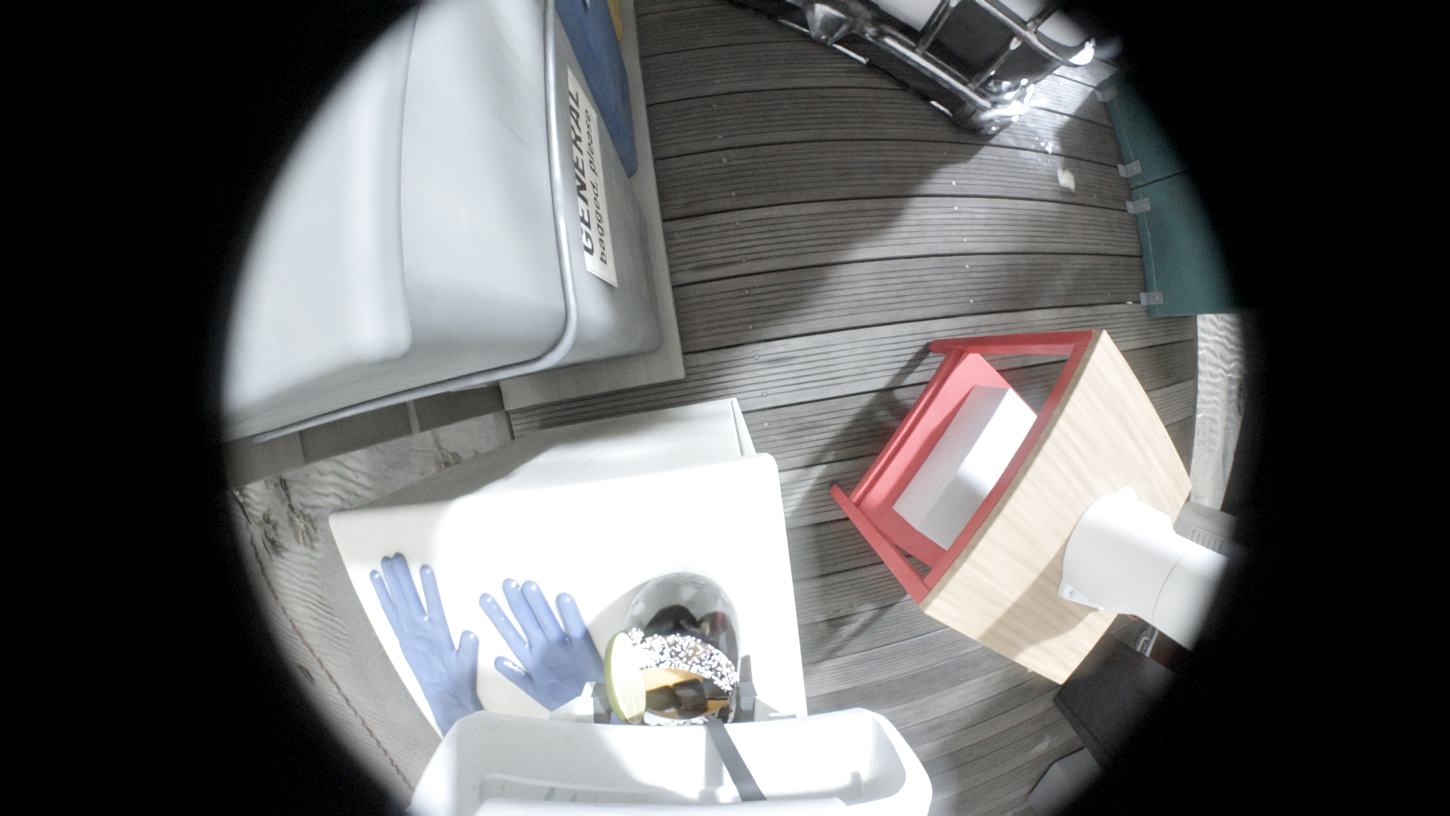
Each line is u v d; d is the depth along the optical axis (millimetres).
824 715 144
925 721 986
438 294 101
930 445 671
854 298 772
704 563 280
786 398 799
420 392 218
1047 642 411
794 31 667
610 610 284
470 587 277
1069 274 777
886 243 756
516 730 115
